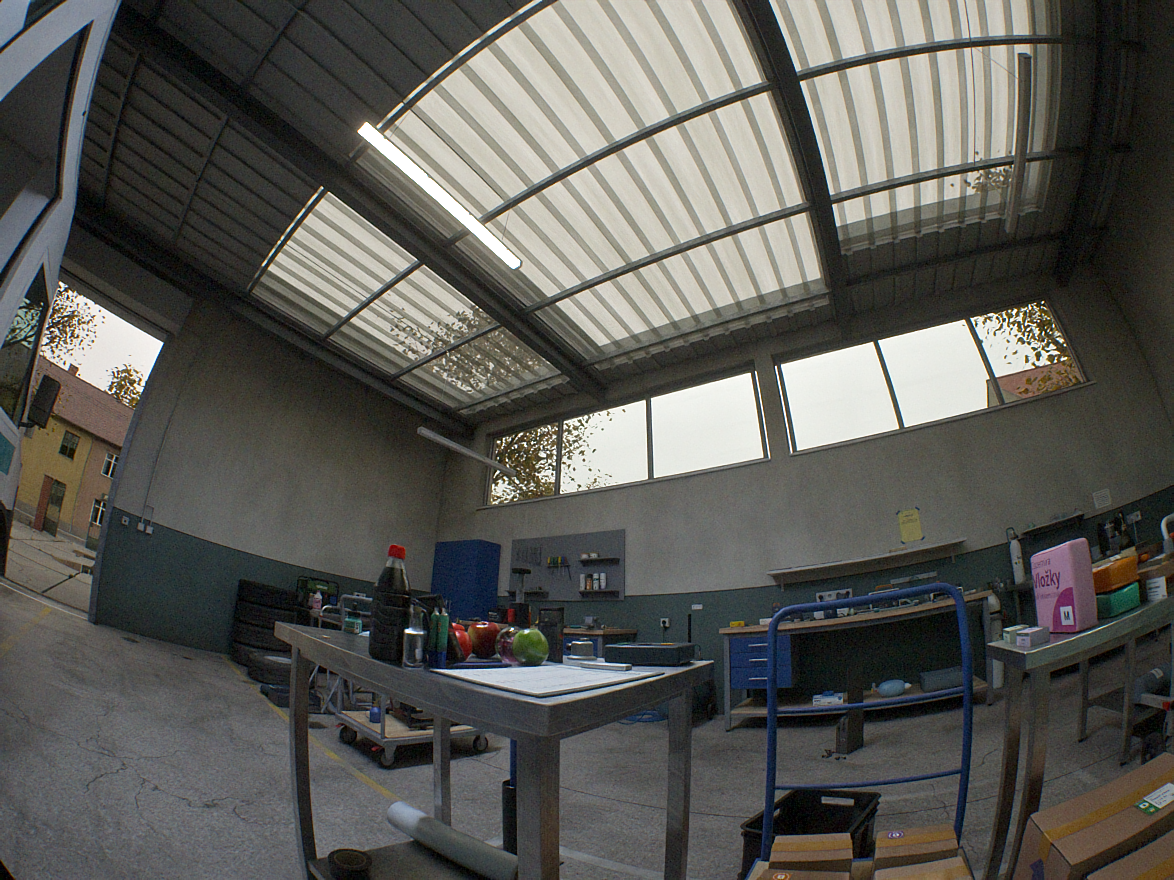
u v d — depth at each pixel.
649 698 0.596
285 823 0.867
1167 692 0.453
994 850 0.443
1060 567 0.597
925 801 1.058
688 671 0.741
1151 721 0.514
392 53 1.919
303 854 0.559
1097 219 2.197
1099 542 2.057
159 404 3.190
